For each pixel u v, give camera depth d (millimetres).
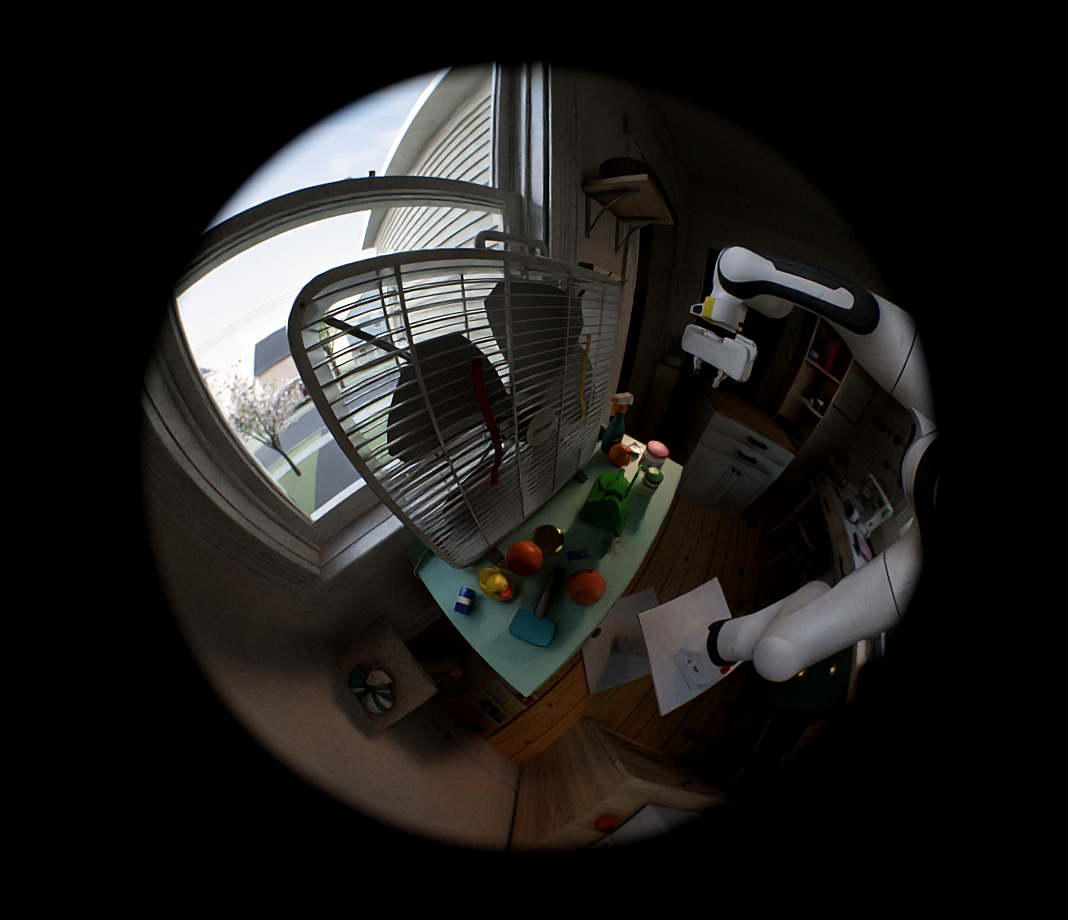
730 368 264
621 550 441
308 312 61
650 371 1448
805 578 463
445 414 196
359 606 379
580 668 633
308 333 75
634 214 286
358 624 391
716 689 341
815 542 447
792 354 685
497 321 232
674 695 208
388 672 229
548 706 483
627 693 491
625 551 438
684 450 1336
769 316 148
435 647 661
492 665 256
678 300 1259
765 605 594
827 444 625
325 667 179
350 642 252
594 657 664
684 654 285
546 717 435
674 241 663
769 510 1149
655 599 852
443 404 221
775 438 717
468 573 403
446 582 381
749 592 714
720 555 975
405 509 236
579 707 469
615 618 808
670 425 2108
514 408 269
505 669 251
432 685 235
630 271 530
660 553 1067
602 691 523
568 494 569
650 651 325
